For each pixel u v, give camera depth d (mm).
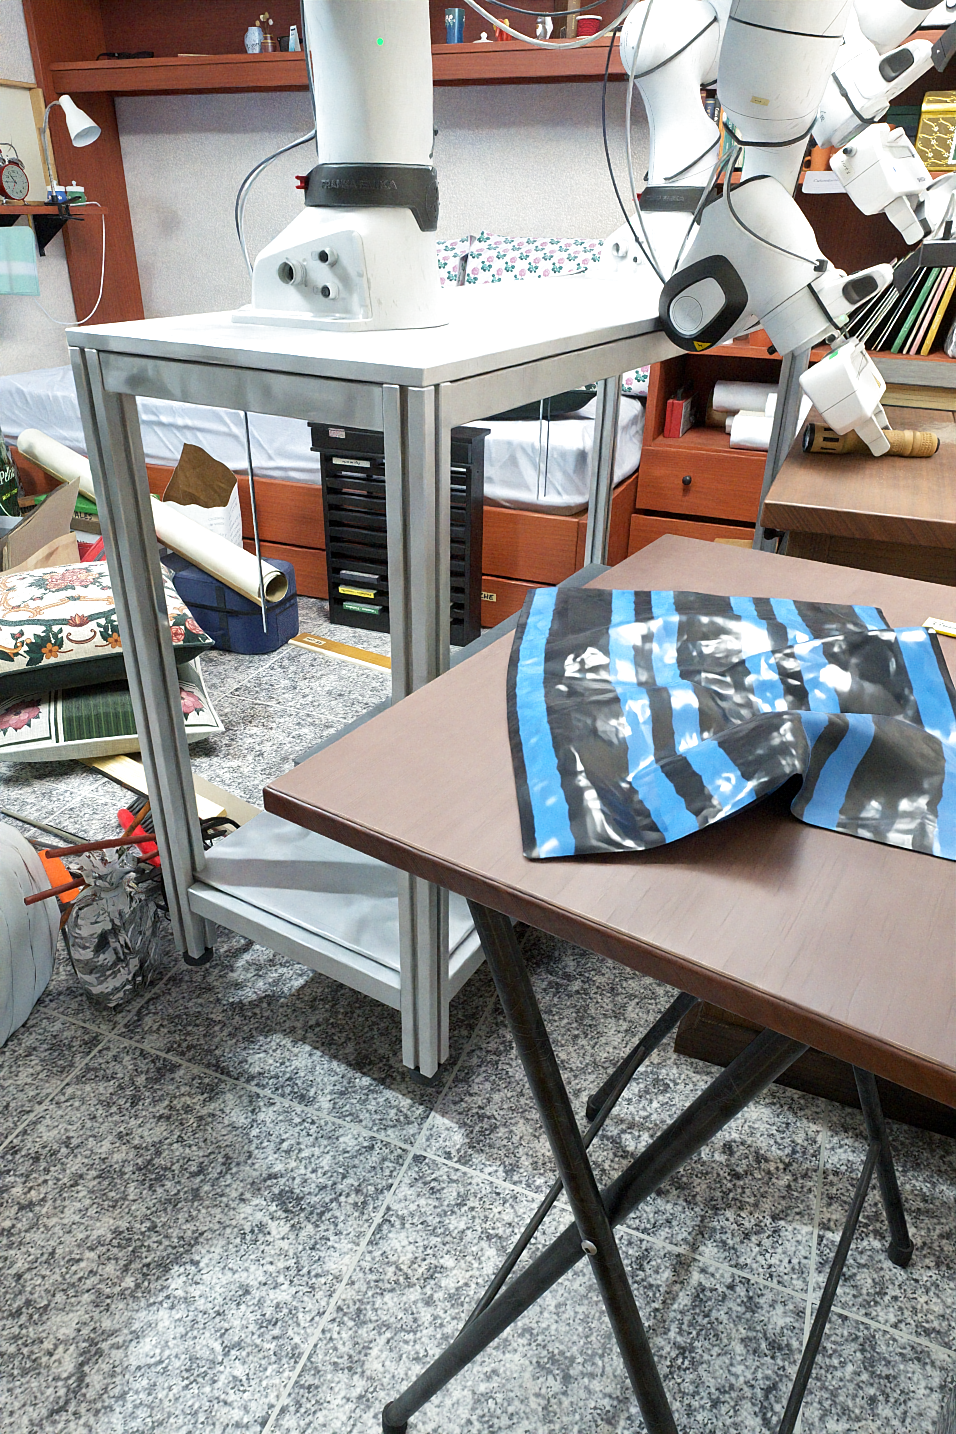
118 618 1035
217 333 874
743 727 480
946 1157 1147
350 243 884
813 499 882
